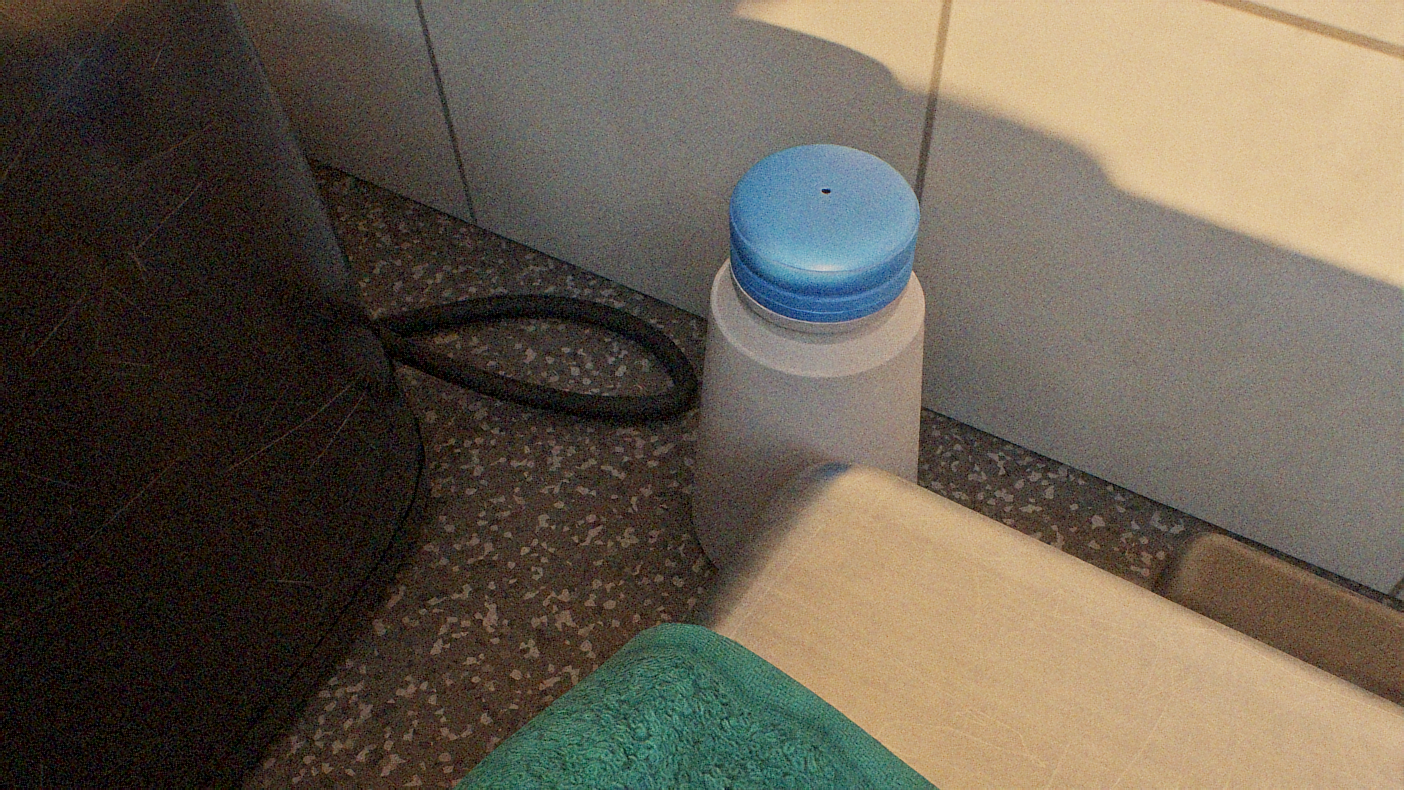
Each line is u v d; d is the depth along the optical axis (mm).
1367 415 268
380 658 290
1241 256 252
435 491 319
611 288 364
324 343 240
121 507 202
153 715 229
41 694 201
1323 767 168
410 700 284
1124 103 237
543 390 328
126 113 176
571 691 173
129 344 191
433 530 312
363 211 379
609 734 159
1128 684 174
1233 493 307
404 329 345
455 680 287
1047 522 320
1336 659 195
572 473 324
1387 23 203
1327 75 214
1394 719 174
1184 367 283
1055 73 240
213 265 202
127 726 224
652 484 322
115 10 170
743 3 263
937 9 241
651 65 289
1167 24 221
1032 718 170
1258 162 234
